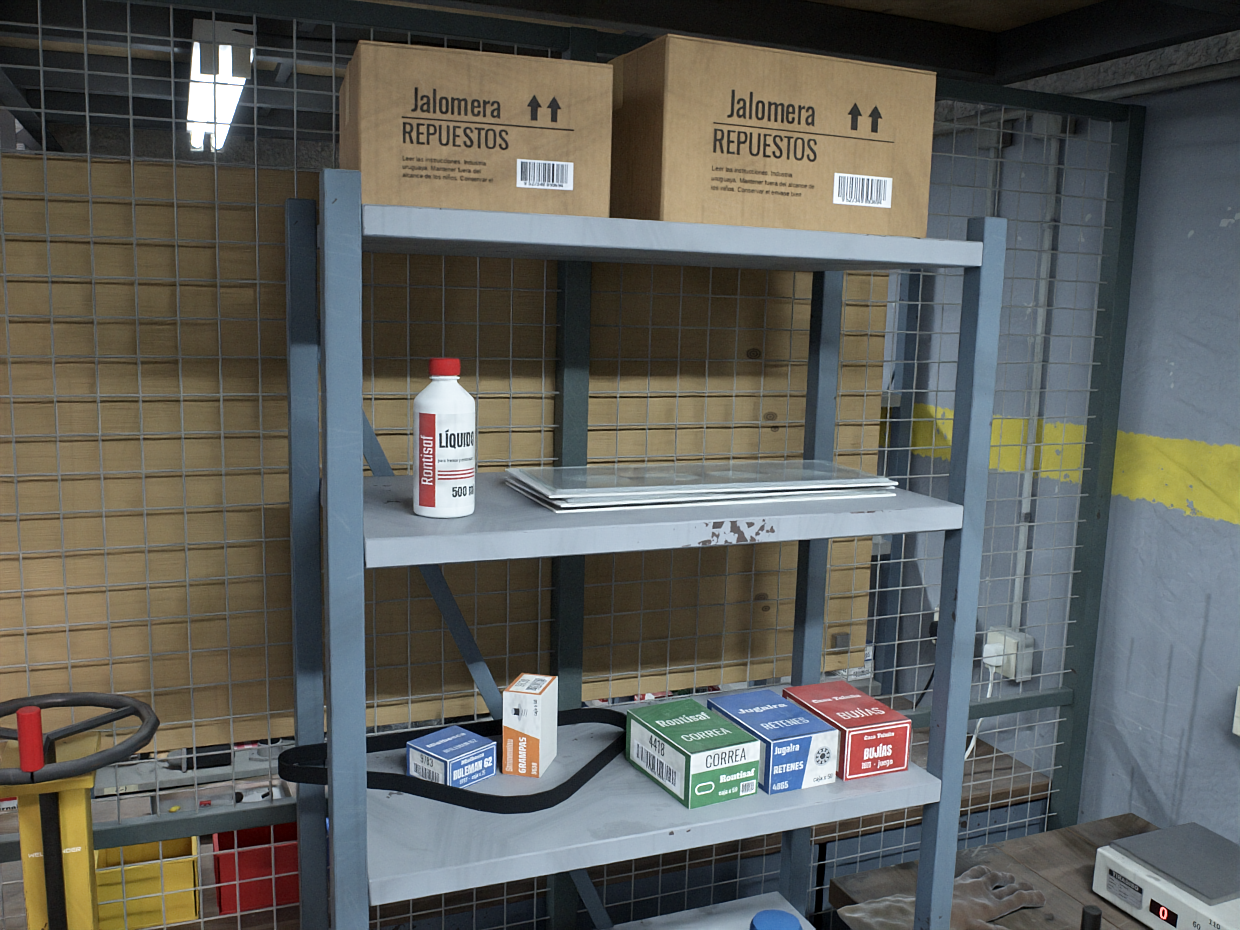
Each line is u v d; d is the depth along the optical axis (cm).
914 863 182.7
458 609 149.4
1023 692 208.0
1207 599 187.4
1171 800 195.5
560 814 126.7
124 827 145.5
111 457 141.7
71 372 138.4
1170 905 158.8
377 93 105.0
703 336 172.3
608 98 112.3
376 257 151.0
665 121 115.8
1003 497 234.0
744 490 129.3
